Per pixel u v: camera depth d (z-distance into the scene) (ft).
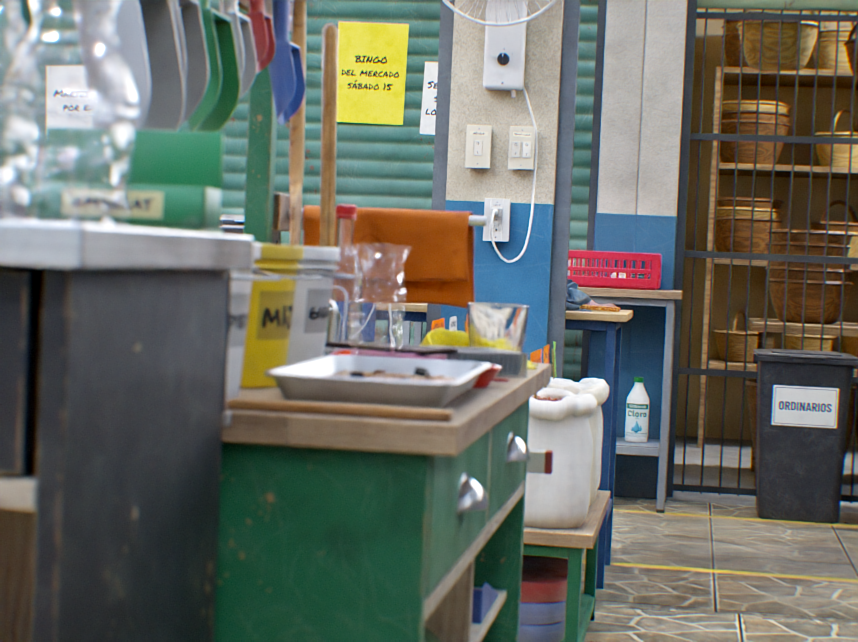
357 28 23.266
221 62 6.895
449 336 8.161
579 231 22.871
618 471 22.491
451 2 15.532
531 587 12.544
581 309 16.532
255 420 5.367
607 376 15.981
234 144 23.599
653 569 17.212
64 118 23.969
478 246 15.446
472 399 6.240
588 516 13.153
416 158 23.202
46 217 4.824
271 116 8.717
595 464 13.426
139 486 4.377
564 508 12.419
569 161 15.403
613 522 20.244
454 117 15.446
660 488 21.199
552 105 15.302
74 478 3.909
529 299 15.386
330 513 5.404
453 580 6.073
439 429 5.274
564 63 15.385
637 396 21.615
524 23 15.173
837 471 20.861
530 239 15.368
